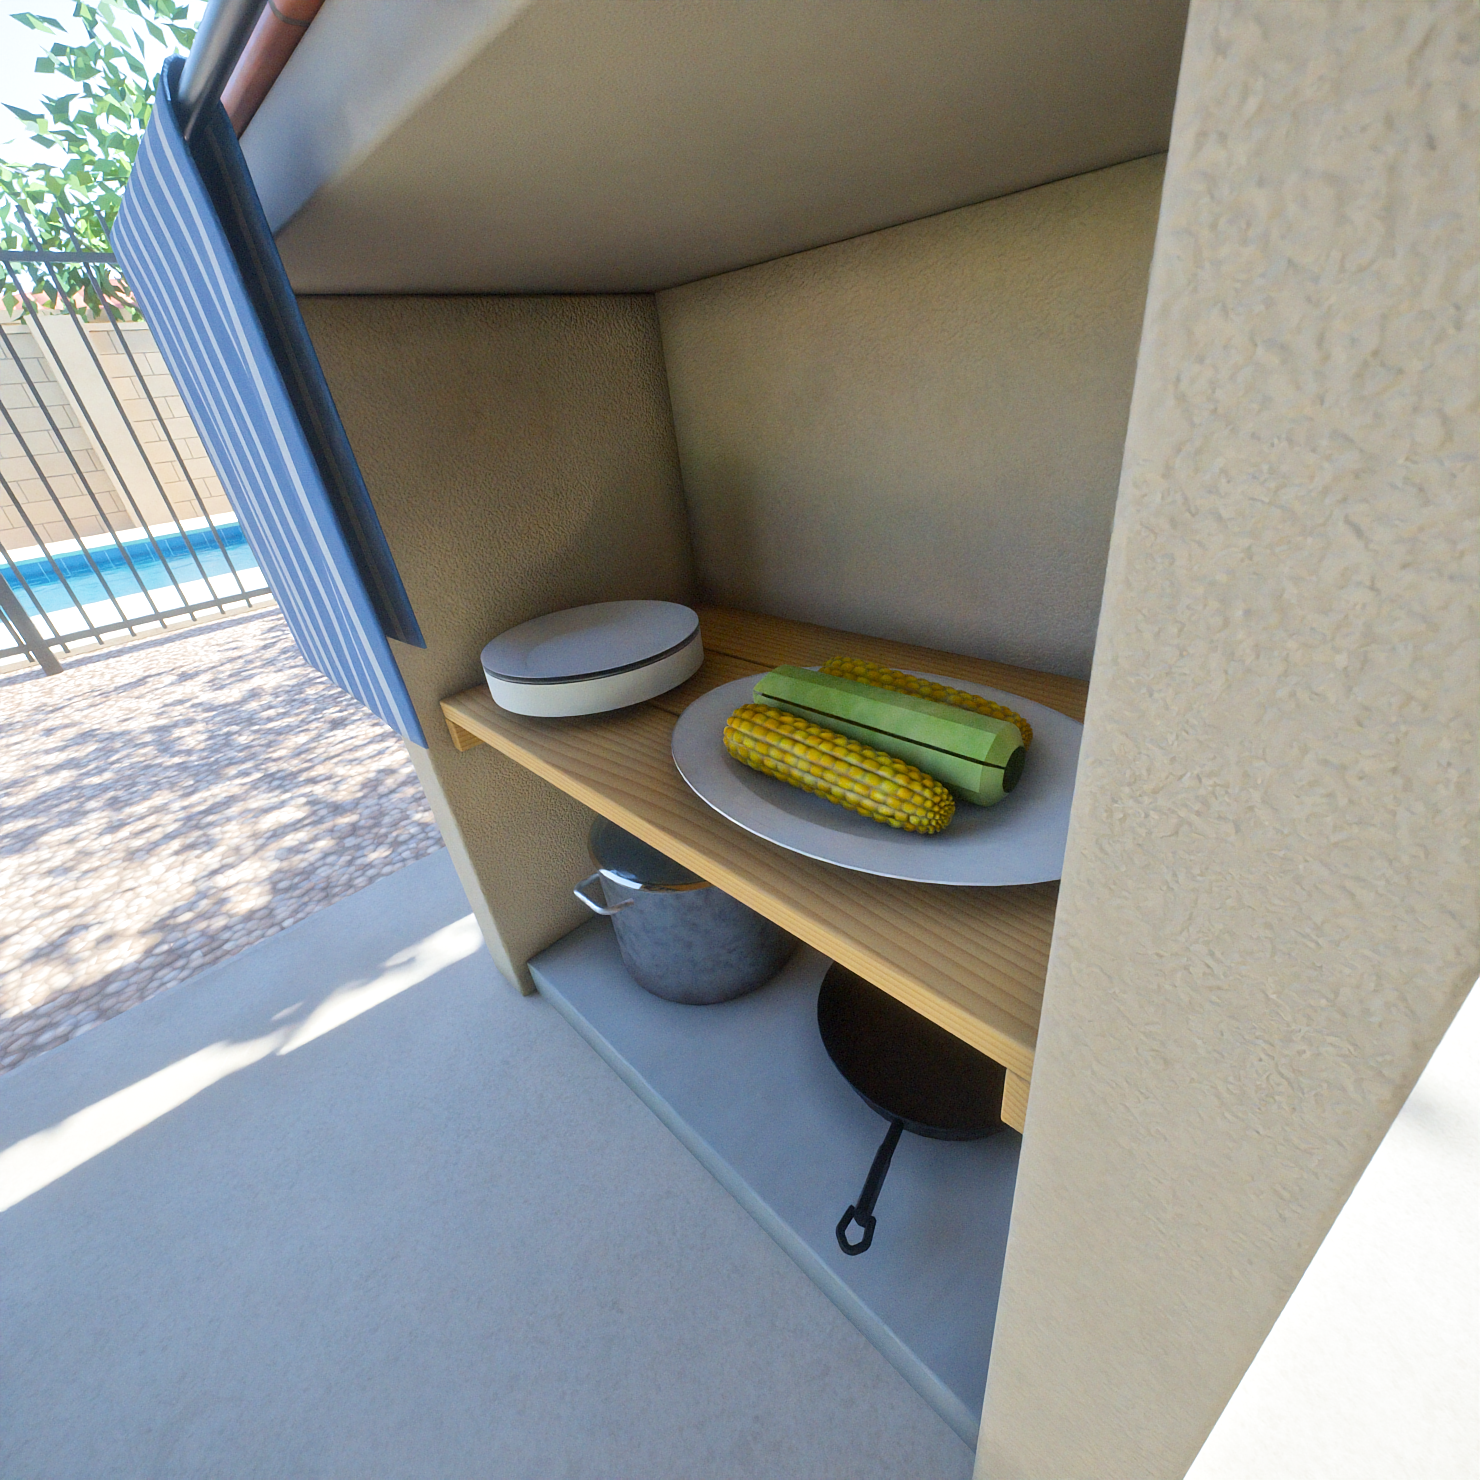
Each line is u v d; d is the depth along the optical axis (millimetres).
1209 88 117
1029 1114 266
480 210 386
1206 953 184
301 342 332
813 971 844
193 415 504
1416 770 135
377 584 406
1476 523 116
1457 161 102
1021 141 376
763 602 869
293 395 369
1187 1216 228
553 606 800
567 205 396
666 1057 757
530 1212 682
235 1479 529
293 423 335
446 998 944
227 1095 841
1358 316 116
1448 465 115
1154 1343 267
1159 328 136
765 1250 631
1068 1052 236
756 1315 588
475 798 794
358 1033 906
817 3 211
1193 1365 256
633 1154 723
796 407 709
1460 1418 490
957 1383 492
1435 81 101
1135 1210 244
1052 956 225
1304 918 162
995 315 537
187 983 1024
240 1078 861
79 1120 831
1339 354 119
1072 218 476
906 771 417
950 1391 489
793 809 449
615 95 259
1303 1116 183
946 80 281
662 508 874
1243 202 120
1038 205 487
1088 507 547
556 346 720
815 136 329
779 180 396
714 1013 803
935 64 264
